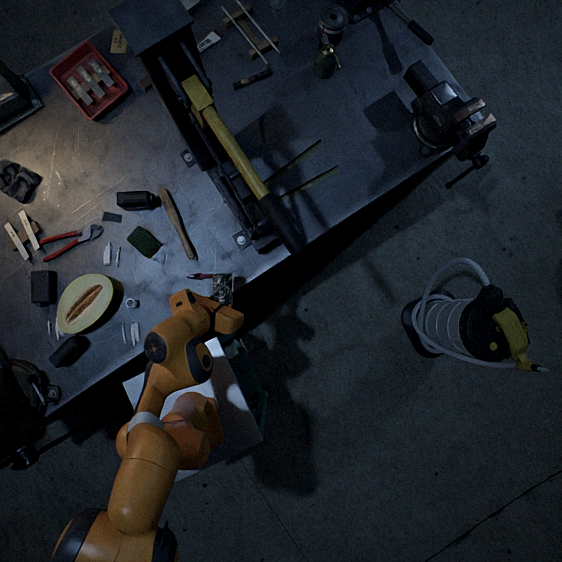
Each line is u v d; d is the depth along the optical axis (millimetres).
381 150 1276
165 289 1244
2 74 1180
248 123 1284
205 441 961
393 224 2118
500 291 1374
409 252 2106
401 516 2003
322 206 1262
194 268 1249
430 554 1987
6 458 1834
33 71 1302
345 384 2056
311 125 1282
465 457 2025
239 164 638
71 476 2022
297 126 1282
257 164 1273
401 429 2038
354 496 2013
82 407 1882
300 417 2044
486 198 2128
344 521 2003
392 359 2065
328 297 2090
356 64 1299
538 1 2209
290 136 1280
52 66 1303
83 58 1301
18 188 1267
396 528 1998
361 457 2028
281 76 1296
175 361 827
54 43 2205
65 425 2043
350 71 1297
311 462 2027
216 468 2026
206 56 1303
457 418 2041
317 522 2003
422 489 2013
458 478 2016
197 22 1313
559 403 2043
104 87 1293
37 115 1290
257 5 1317
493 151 2148
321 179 1267
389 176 1269
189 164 1265
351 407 2047
